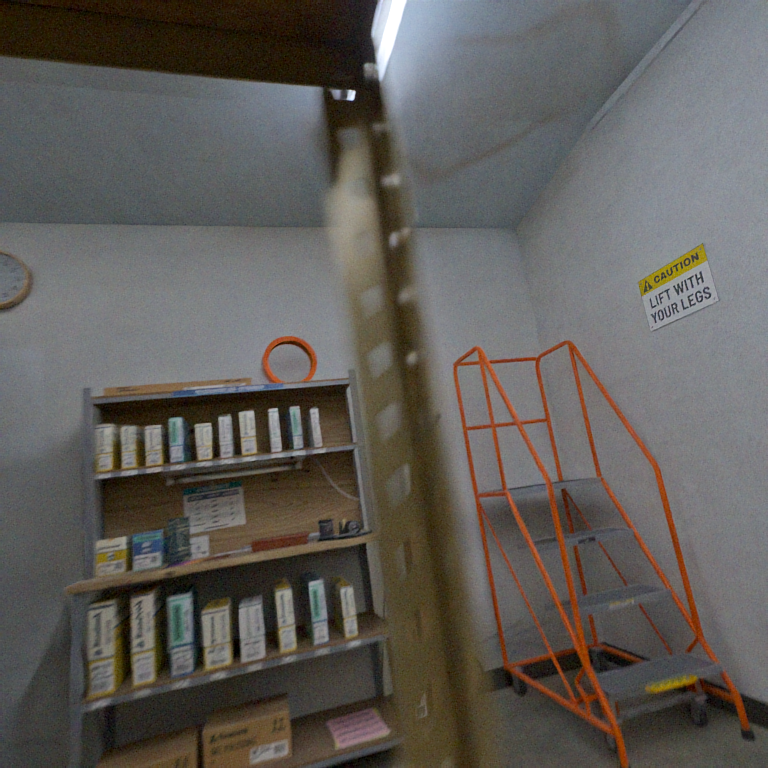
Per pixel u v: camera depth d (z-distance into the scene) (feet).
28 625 7.326
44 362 8.157
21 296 8.214
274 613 7.772
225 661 6.574
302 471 8.724
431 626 0.906
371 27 1.037
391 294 1.039
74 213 8.559
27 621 7.334
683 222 7.027
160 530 7.198
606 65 7.450
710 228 6.650
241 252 9.394
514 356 10.321
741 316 6.341
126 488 8.002
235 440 8.570
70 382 8.180
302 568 8.386
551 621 9.225
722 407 6.682
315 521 8.586
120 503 7.934
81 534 7.733
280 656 6.666
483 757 0.817
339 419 9.096
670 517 7.173
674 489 7.532
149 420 8.313
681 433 7.327
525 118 8.271
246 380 8.001
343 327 9.549
